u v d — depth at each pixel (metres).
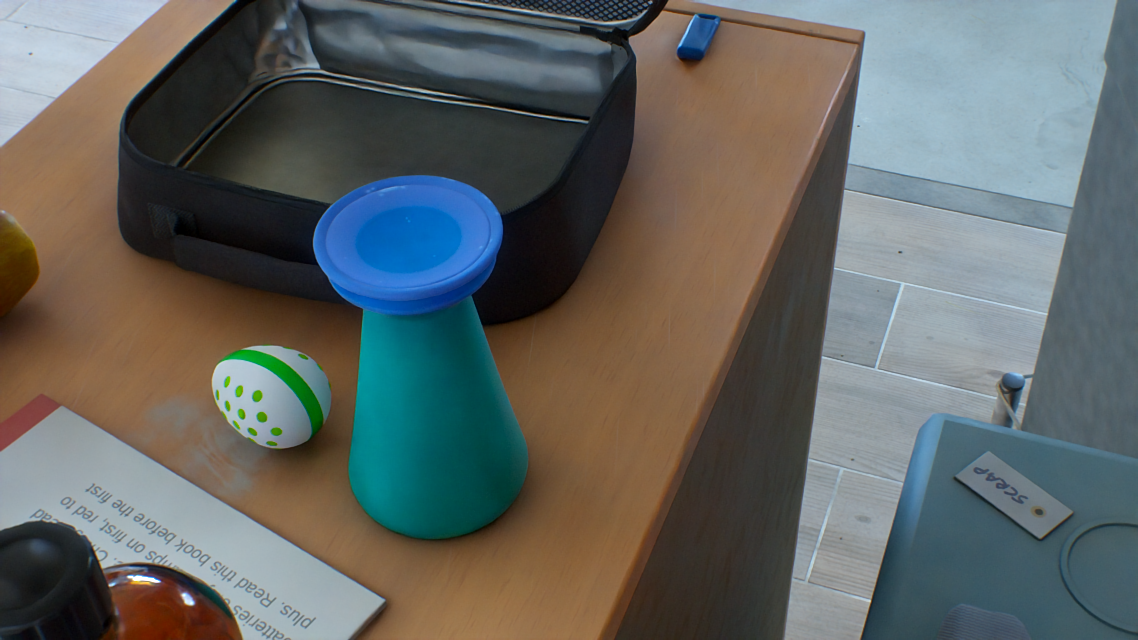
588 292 0.701
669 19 0.892
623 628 0.586
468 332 0.542
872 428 1.906
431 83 0.810
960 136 2.398
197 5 0.919
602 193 0.725
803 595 1.707
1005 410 1.664
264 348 0.616
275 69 0.836
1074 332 1.458
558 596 0.566
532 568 0.576
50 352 0.678
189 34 0.892
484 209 0.531
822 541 1.767
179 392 0.656
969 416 1.919
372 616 0.557
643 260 0.718
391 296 0.496
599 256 0.722
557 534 0.589
